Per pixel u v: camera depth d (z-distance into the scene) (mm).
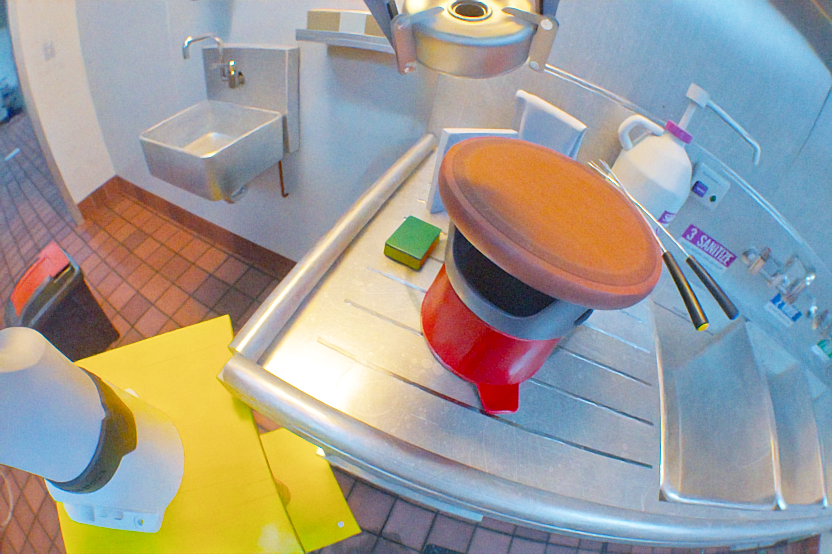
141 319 1163
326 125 830
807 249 384
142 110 1055
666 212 418
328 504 873
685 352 699
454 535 866
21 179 1644
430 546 829
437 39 134
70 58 837
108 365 310
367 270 436
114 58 867
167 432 268
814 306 430
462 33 130
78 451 129
